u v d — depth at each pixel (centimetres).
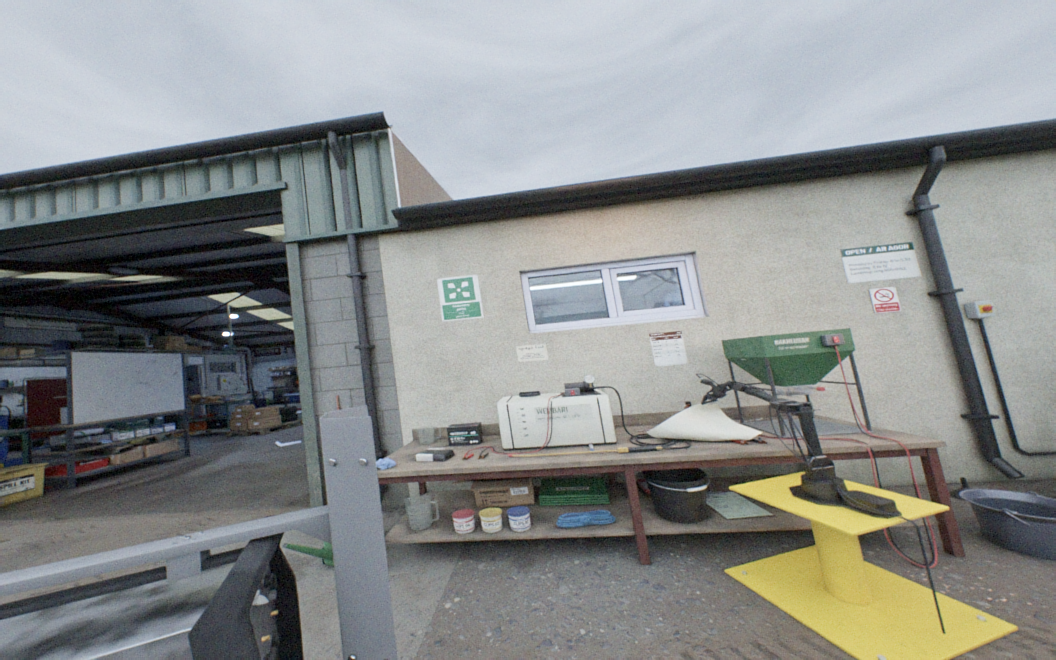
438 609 138.2
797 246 230.4
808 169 222.1
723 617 121.8
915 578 132.7
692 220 239.1
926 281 220.4
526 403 189.3
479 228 255.2
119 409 429.1
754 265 232.4
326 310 262.9
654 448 165.0
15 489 341.3
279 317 1317.5
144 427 462.3
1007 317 213.9
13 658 48.4
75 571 54.5
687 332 233.7
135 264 693.5
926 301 219.5
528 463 163.3
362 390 254.8
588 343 240.2
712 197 238.8
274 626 74.1
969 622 110.0
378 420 251.8
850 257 226.2
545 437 186.8
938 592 124.8
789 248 230.8
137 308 1155.0
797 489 135.7
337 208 261.8
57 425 388.7
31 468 353.4
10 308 922.7
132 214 288.0
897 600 121.5
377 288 259.9
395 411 251.0
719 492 191.8
